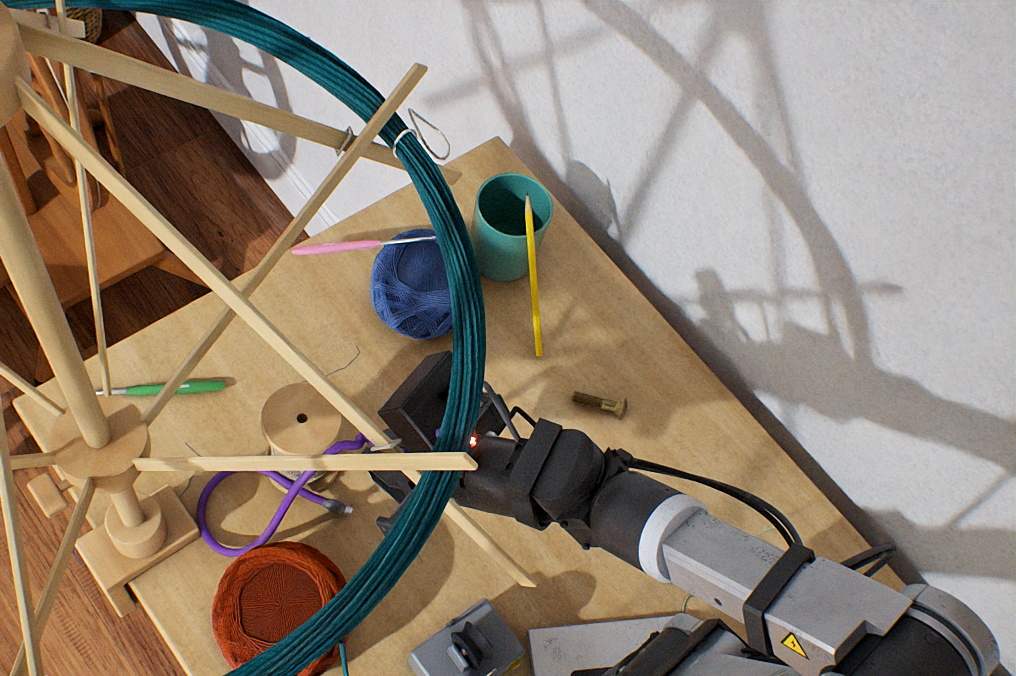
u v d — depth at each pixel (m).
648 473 1.088
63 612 1.671
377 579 0.564
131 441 0.786
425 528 0.585
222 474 1.014
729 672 0.774
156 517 0.942
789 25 0.869
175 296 1.943
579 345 1.145
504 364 1.123
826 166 0.915
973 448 0.945
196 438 1.043
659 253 1.176
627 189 1.163
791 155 0.941
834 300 0.991
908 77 0.804
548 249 1.195
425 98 1.424
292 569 0.919
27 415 1.031
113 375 1.061
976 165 0.795
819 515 1.091
